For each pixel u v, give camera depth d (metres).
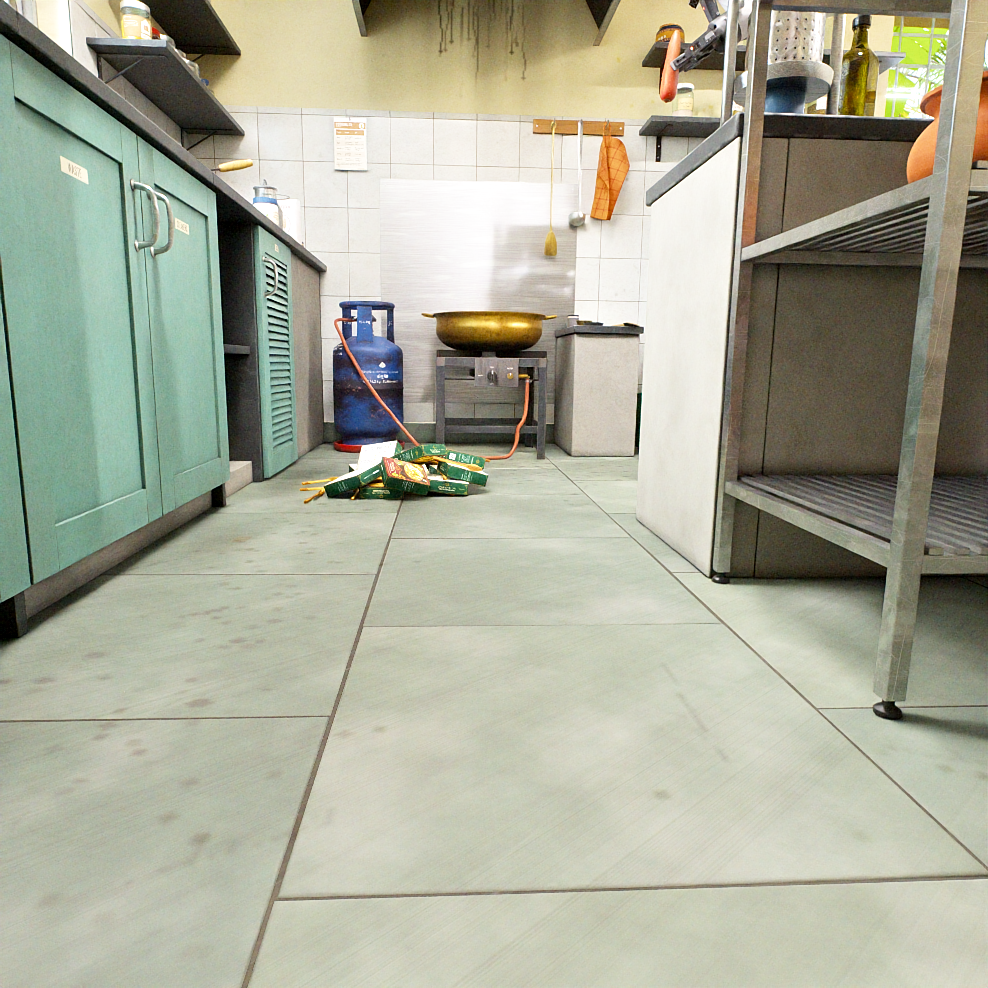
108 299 1.266
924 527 0.781
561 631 1.078
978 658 0.999
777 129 1.219
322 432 3.537
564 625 1.103
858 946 0.497
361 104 3.330
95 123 1.201
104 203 1.250
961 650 1.026
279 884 0.551
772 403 1.303
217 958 0.479
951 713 0.836
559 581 1.330
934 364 0.749
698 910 0.528
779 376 1.295
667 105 3.408
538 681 0.906
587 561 1.468
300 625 1.092
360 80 3.311
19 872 0.557
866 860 0.583
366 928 0.507
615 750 0.746
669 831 0.617
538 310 3.537
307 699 0.852
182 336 1.623
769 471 1.325
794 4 1.160
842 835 0.614
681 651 1.007
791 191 1.239
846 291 1.275
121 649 0.992
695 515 1.423
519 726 0.793
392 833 0.610
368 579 1.329
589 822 0.628
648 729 0.790
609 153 3.356
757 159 1.196
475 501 2.095
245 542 1.587
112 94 1.227
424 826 0.620
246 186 3.362
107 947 0.487
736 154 1.226
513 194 3.434
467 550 1.544
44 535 1.051
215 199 1.828
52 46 1.039
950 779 0.701
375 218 3.420
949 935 0.508
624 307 3.563
